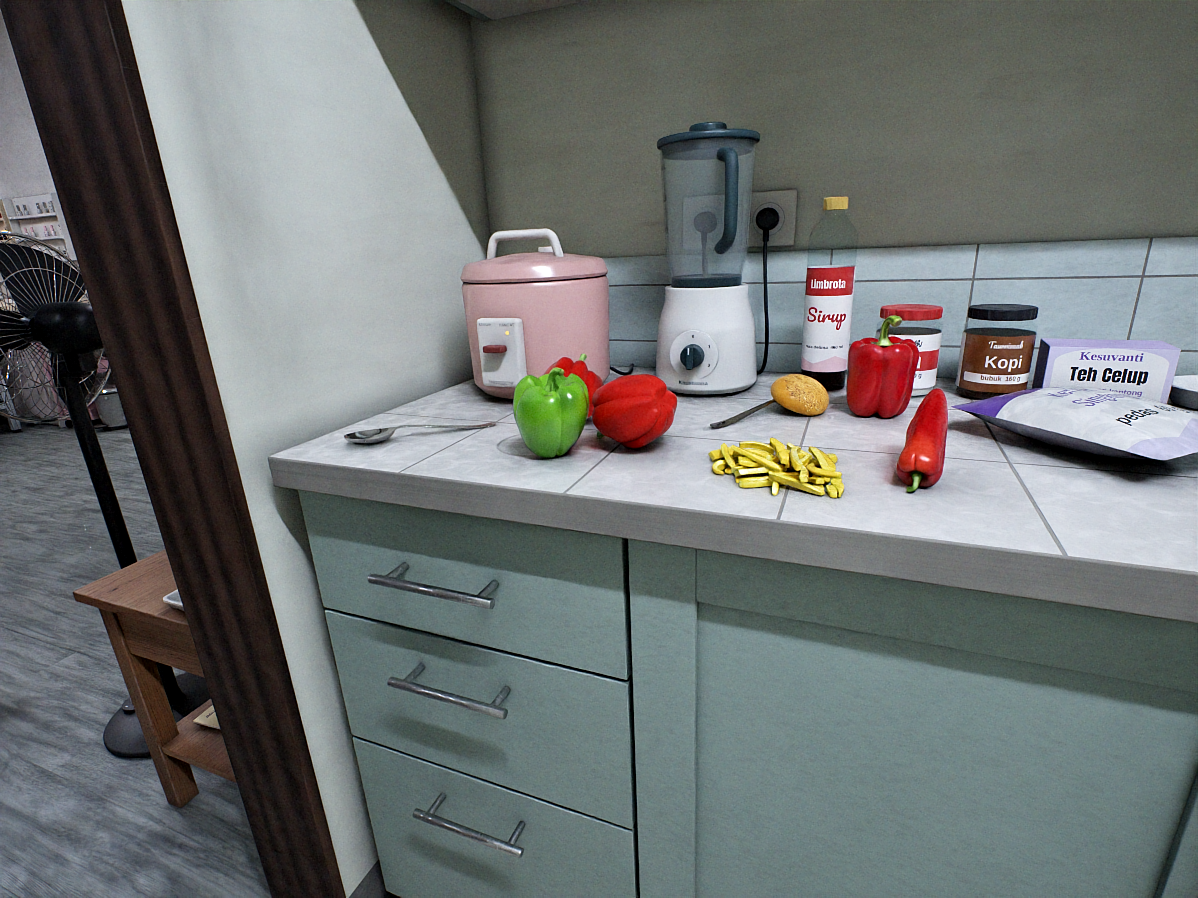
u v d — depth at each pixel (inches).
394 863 38.32
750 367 36.04
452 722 31.78
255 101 28.32
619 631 25.67
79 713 61.09
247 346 28.98
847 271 33.54
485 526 26.70
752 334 35.82
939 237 35.85
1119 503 20.21
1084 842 21.14
